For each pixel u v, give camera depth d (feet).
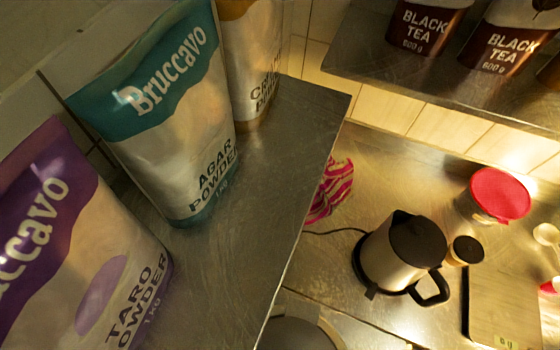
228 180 1.298
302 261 3.021
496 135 3.019
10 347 0.519
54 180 0.582
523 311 2.754
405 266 2.333
